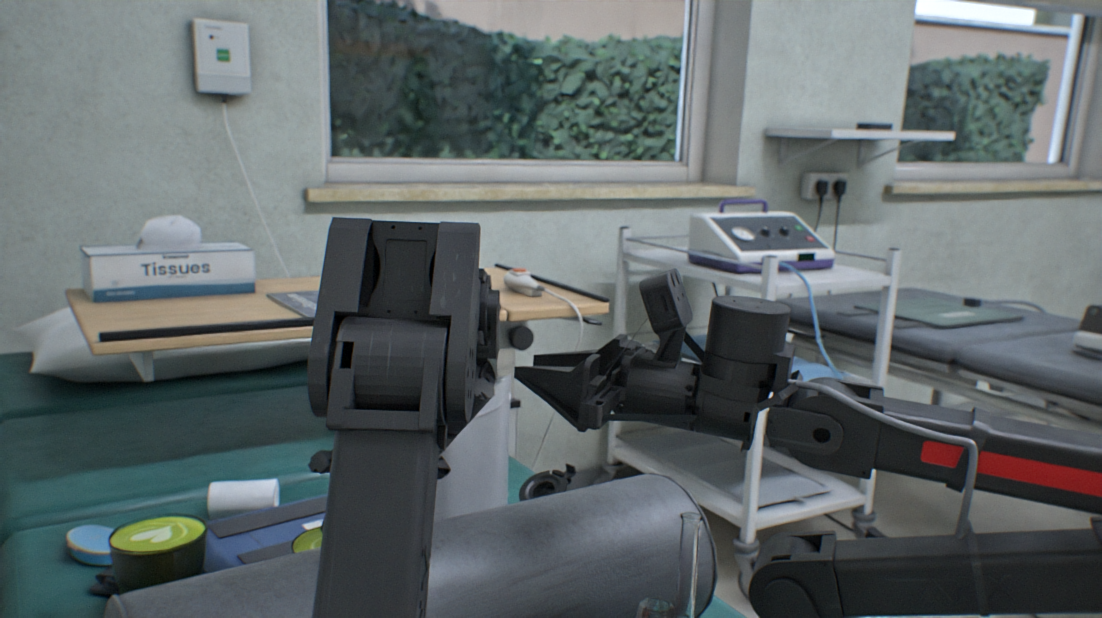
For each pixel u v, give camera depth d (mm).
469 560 764
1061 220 3798
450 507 940
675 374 765
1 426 1469
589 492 882
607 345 831
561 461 2802
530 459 2743
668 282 747
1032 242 3735
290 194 2232
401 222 551
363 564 477
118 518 1144
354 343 508
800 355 3221
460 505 949
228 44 2063
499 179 2690
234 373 1780
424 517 490
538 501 858
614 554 825
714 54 2963
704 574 874
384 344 508
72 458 1331
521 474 1322
